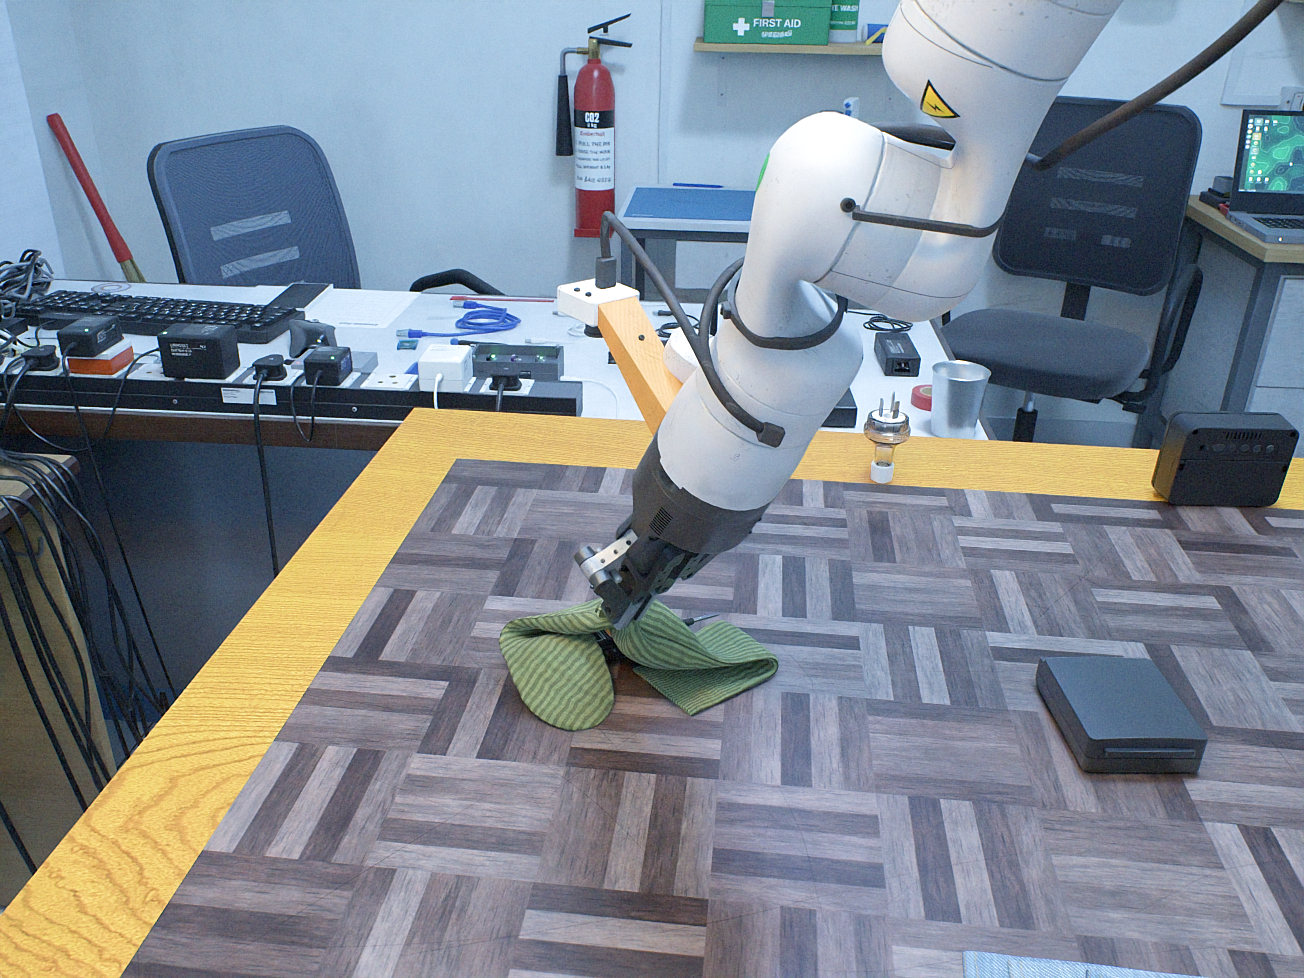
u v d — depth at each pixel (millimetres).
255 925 558
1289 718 723
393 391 1401
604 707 714
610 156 2907
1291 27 2743
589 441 1114
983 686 750
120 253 3003
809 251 459
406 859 600
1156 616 833
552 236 3114
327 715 710
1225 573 893
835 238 453
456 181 3067
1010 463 1082
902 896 581
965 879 593
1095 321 3102
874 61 2851
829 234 452
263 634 794
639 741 692
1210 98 2828
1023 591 862
